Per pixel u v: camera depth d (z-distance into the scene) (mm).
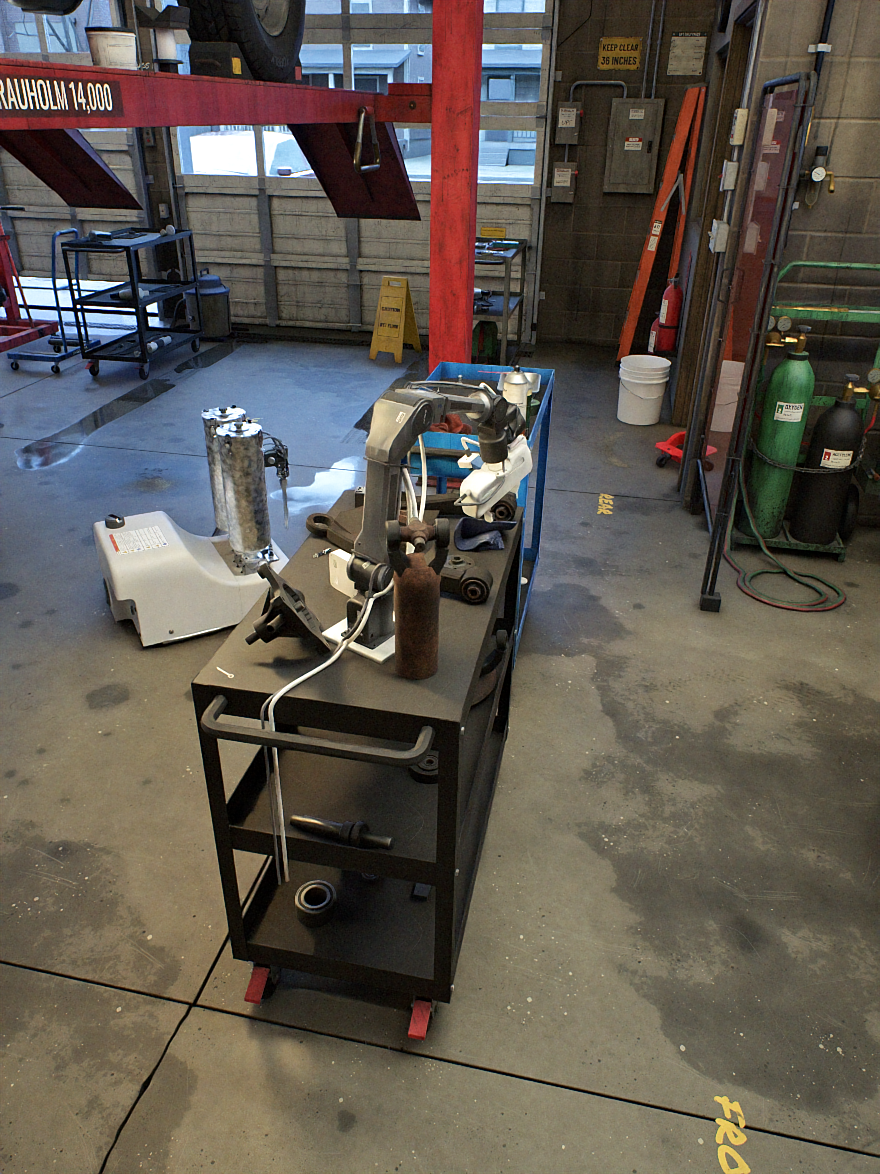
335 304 7335
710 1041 1758
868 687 2861
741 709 2745
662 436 5076
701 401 3874
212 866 2146
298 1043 1742
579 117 6226
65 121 1698
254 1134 1586
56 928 1978
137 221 7328
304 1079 1678
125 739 2574
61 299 8470
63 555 3625
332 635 1542
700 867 2165
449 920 1568
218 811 1562
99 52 1897
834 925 2015
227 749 2540
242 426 2933
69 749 2530
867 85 3190
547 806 2349
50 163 4683
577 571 3560
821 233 3455
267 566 1440
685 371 5078
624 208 6532
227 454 2890
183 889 2082
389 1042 1747
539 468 3166
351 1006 1816
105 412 5334
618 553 3712
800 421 3460
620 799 2376
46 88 1633
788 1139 1591
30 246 7682
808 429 3829
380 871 1548
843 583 3500
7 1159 1543
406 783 1765
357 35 6303
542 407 2645
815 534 3644
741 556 3702
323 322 7431
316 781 1767
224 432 2884
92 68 1762
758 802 2373
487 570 1672
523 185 6544
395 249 7008
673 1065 1712
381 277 7141
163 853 2182
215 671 1453
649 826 2288
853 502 3716
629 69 6096
